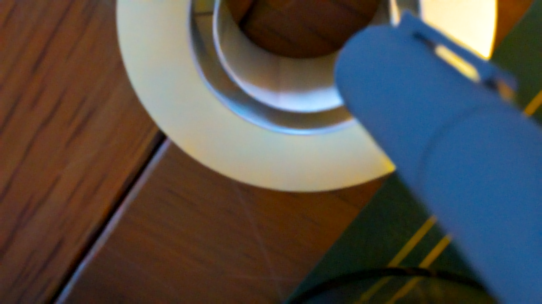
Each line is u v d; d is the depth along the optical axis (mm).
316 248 179
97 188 173
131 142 168
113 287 184
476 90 72
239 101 147
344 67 94
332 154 147
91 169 171
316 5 155
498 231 55
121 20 137
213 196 174
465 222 60
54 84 163
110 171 171
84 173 172
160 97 142
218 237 178
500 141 61
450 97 71
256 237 178
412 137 71
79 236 178
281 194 173
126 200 175
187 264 181
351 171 148
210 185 173
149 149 169
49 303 188
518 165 58
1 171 172
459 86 73
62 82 163
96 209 175
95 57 160
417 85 77
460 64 139
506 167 58
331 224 176
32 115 166
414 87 77
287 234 178
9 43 159
